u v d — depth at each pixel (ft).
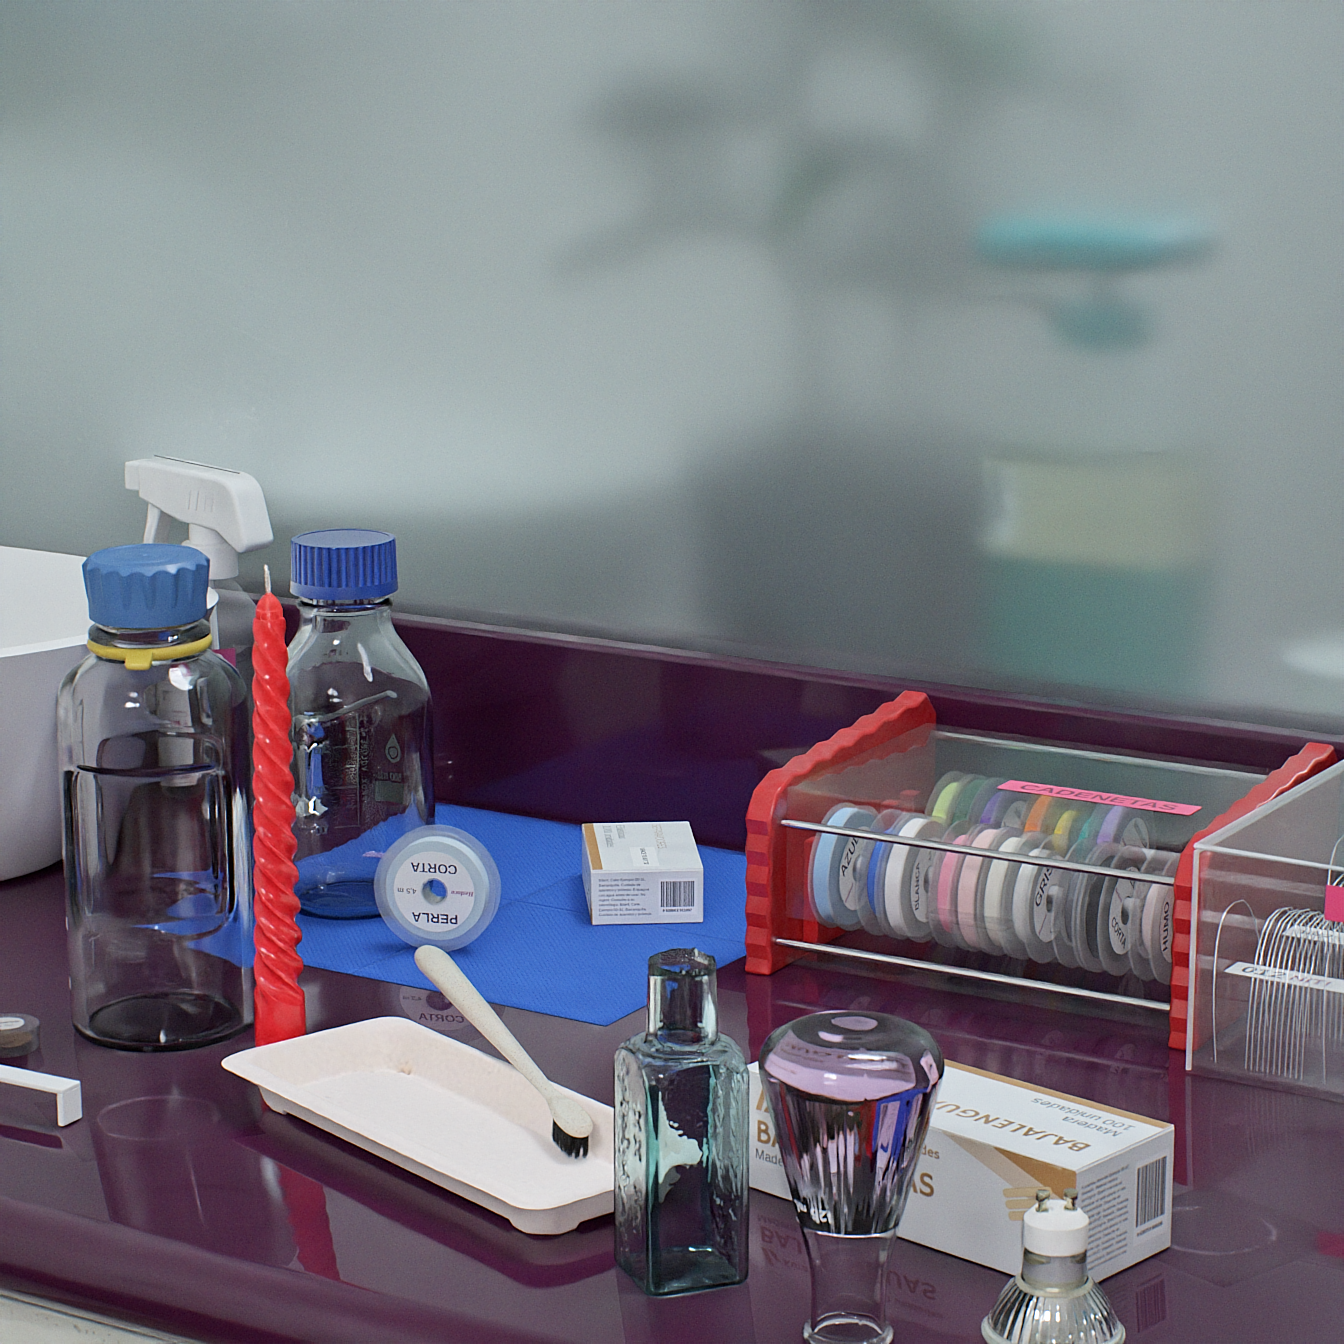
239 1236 4.174
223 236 6.321
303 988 5.125
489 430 6.093
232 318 6.348
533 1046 4.866
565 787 6.049
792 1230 4.193
